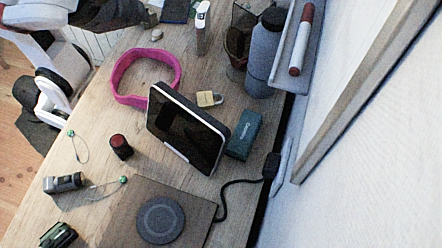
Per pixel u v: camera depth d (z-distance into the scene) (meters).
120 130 0.662
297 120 0.528
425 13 0.117
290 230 0.300
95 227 0.567
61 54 0.931
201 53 0.752
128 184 0.592
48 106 1.314
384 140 0.139
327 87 0.258
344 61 0.217
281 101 0.706
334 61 0.258
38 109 1.268
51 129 1.412
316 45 0.417
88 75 1.116
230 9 0.839
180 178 0.617
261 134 0.666
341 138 0.216
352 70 0.186
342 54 0.231
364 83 0.164
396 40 0.133
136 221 0.554
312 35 0.425
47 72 0.935
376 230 0.120
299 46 0.393
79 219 0.573
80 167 0.621
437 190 0.086
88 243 0.553
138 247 0.539
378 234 0.117
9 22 0.373
